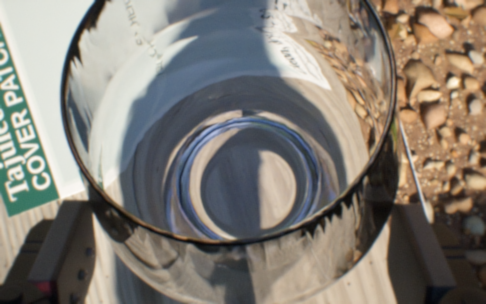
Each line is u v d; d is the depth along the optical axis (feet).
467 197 3.841
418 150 3.924
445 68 3.968
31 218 1.424
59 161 1.426
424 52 3.980
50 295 0.508
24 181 1.424
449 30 3.949
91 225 0.616
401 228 0.574
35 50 1.452
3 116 1.440
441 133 3.921
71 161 1.425
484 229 3.826
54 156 1.427
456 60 3.929
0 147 1.433
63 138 1.430
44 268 0.515
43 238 0.573
